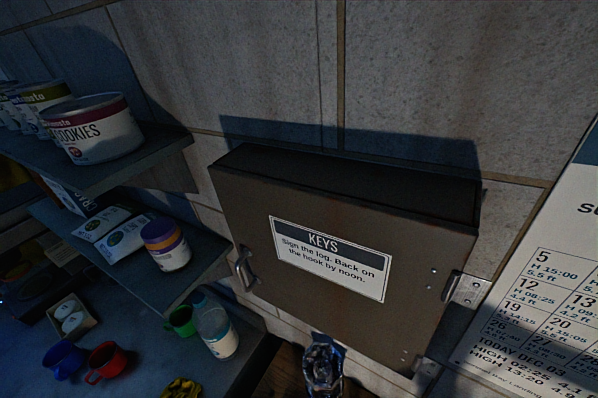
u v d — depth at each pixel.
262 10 0.277
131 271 0.619
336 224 0.280
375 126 0.283
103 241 0.671
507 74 0.202
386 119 0.272
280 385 0.764
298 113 0.327
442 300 0.254
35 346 0.966
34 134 0.608
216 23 0.317
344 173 0.297
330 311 0.402
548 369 0.340
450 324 0.398
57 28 0.522
